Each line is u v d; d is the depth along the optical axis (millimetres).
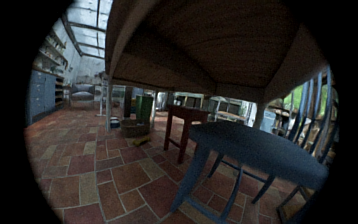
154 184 403
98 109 1712
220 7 70
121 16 91
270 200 221
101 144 582
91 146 495
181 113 624
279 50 95
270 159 72
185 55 309
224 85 607
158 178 456
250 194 327
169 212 252
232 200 188
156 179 445
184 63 320
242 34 123
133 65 277
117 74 410
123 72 373
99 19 596
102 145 577
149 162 585
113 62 199
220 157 456
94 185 232
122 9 70
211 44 213
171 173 524
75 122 717
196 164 180
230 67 331
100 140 632
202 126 196
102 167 372
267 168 72
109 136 758
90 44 1388
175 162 652
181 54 292
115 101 3950
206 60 335
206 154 172
